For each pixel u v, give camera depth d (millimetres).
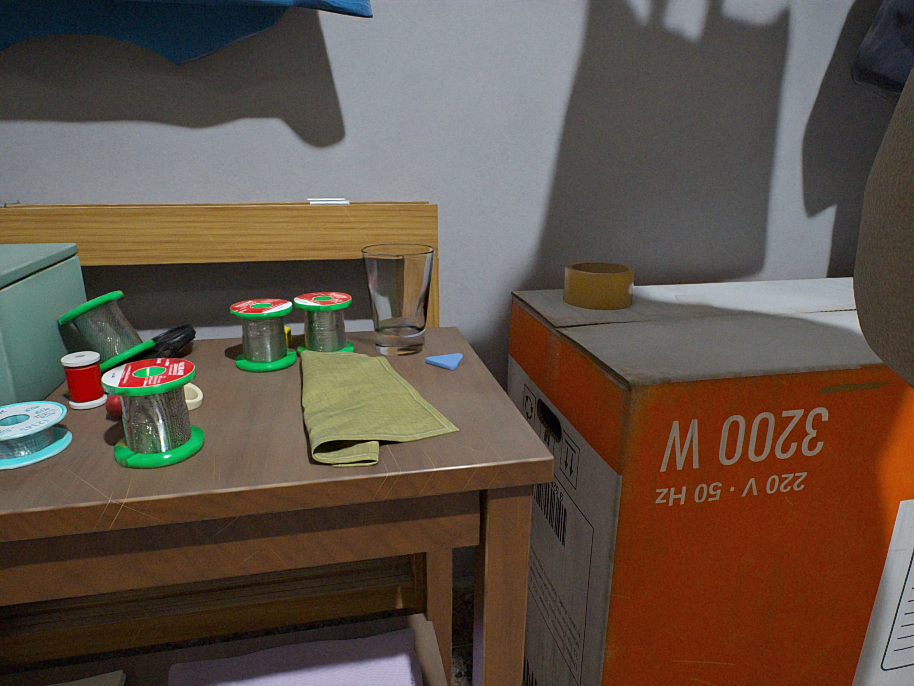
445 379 587
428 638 806
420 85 838
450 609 837
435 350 669
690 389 576
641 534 615
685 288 938
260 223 766
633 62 890
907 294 300
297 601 889
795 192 1010
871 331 343
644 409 572
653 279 1003
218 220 755
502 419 502
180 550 423
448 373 602
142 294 843
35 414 448
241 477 411
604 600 640
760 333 708
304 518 436
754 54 924
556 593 774
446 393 553
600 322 750
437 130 860
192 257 758
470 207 903
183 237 751
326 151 838
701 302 855
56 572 409
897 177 308
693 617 667
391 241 805
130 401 415
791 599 687
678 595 651
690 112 930
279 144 822
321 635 809
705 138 948
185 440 440
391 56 819
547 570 802
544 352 775
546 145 899
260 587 910
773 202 1007
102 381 412
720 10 894
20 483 401
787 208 1016
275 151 824
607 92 895
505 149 888
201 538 424
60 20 680
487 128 874
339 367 574
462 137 870
